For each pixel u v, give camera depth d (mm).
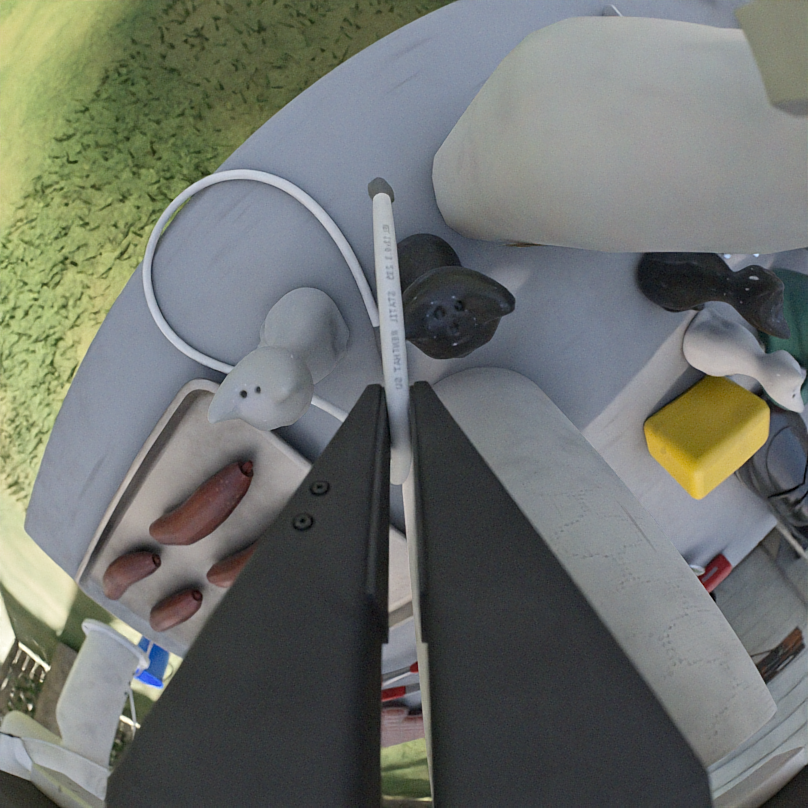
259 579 51
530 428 162
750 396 194
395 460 107
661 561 86
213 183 178
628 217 61
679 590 75
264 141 173
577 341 232
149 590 318
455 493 65
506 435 160
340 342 214
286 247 201
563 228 78
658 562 86
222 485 232
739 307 136
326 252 204
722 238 53
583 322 227
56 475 256
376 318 213
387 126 175
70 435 240
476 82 164
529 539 54
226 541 285
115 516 265
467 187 120
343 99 166
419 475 72
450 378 232
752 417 184
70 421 235
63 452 247
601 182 58
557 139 58
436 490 66
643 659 58
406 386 94
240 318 215
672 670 53
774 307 116
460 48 153
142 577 274
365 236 201
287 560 54
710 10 101
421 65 159
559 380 242
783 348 198
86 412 233
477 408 188
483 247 206
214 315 213
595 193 60
